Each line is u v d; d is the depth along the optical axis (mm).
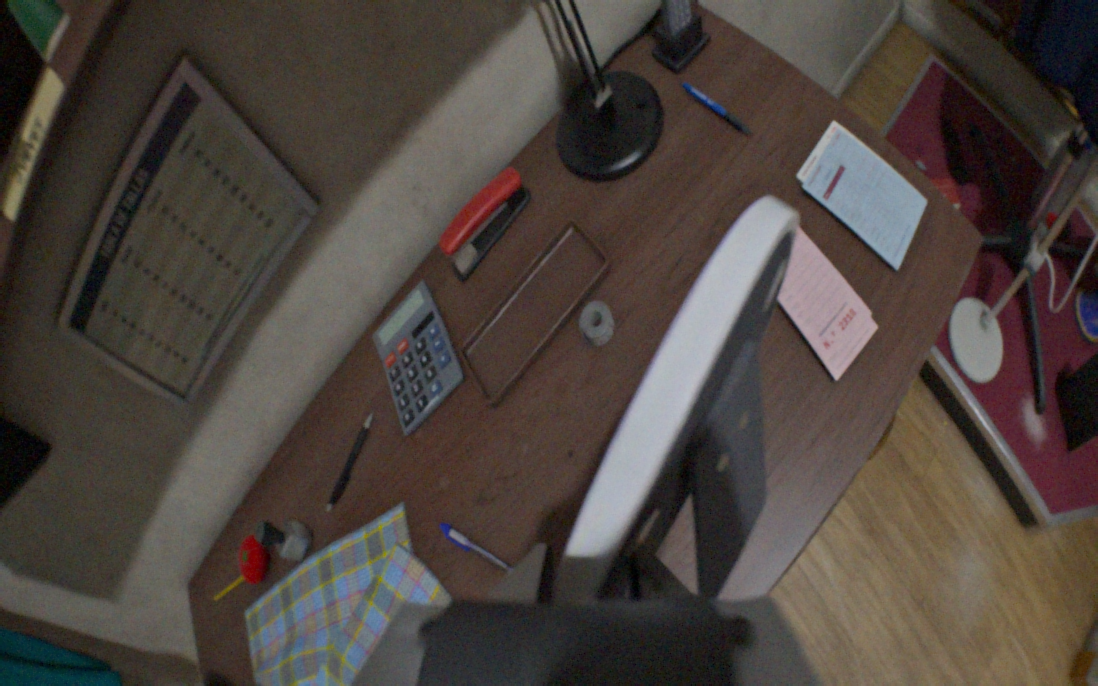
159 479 537
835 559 945
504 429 541
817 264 453
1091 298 603
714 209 535
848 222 456
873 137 483
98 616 532
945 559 814
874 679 802
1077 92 377
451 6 496
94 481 440
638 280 542
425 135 578
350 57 454
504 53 580
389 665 63
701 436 118
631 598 117
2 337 253
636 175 594
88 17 140
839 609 900
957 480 858
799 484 402
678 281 522
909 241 418
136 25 268
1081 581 560
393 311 642
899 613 829
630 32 649
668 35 603
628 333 524
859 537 936
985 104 960
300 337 613
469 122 610
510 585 112
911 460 934
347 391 658
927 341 386
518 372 543
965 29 1074
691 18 602
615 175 597
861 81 1332
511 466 522
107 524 485
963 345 808
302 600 561
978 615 720
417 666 64
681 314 97
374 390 637
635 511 94
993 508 784
